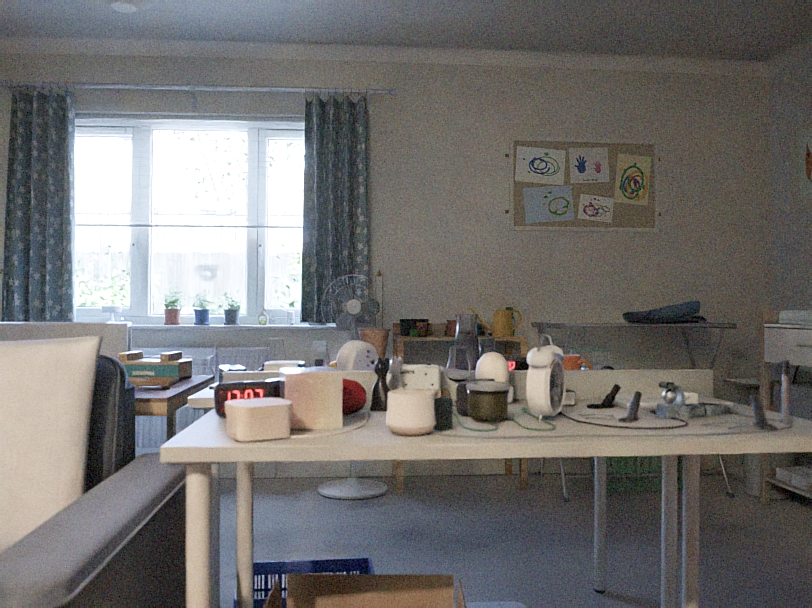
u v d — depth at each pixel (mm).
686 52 4127
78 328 2936
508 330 3806
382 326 4066
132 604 1102
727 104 4298
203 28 3807
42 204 3870
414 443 1128
